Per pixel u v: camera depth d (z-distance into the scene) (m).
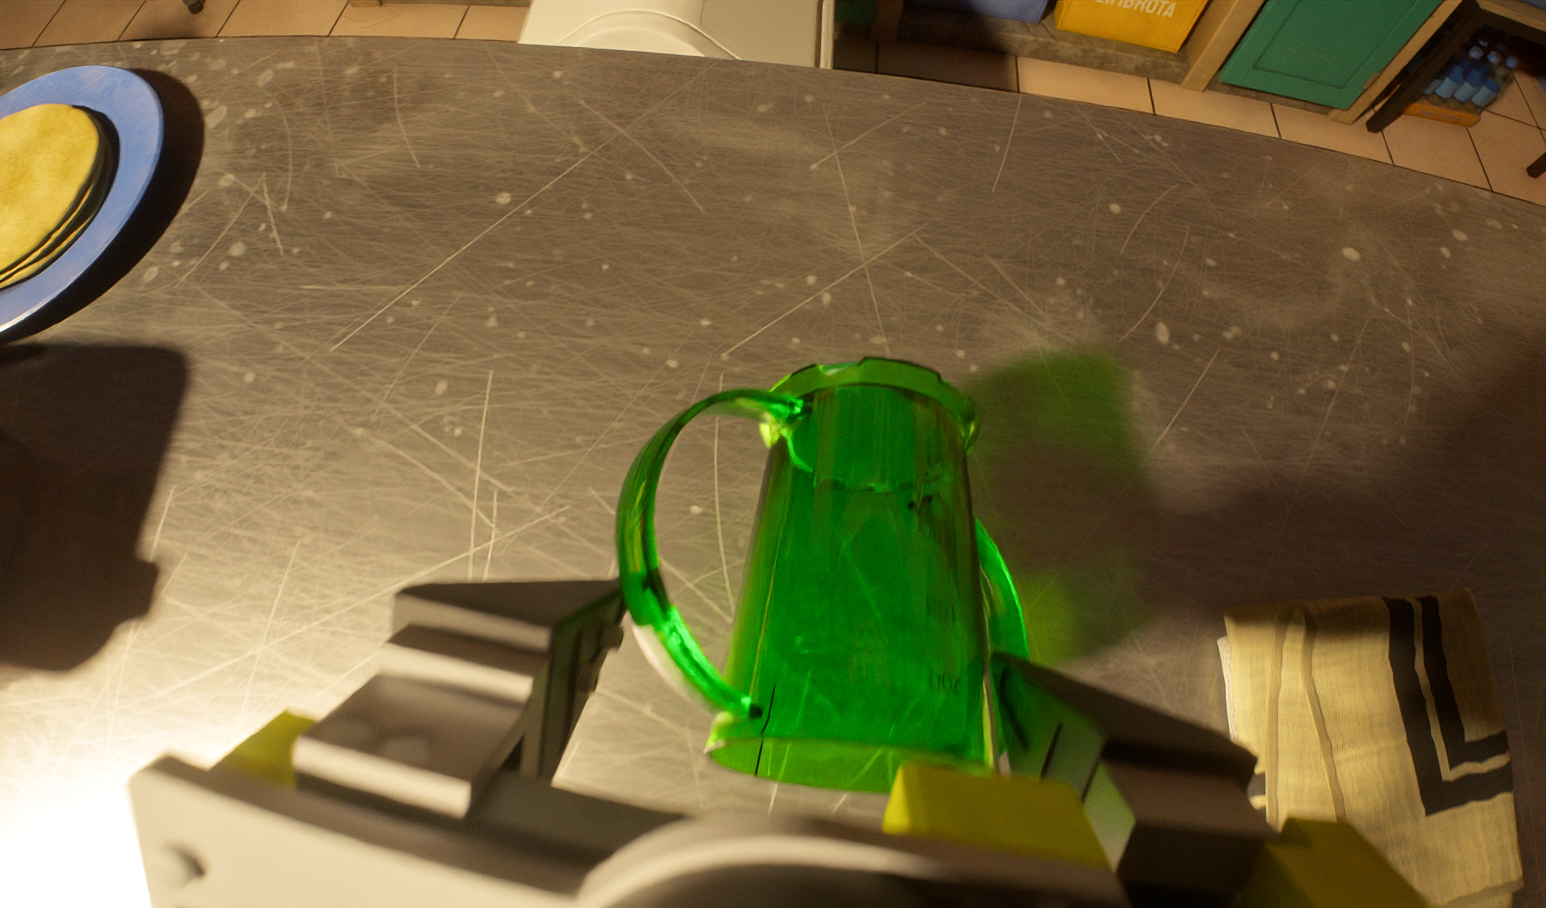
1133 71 1.618
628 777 0.254
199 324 0.313
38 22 1.654
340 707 0.089
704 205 0.344
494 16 1.634
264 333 0.313
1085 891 0.067
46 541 0.274
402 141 0.354
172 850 0.073
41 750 0.243
